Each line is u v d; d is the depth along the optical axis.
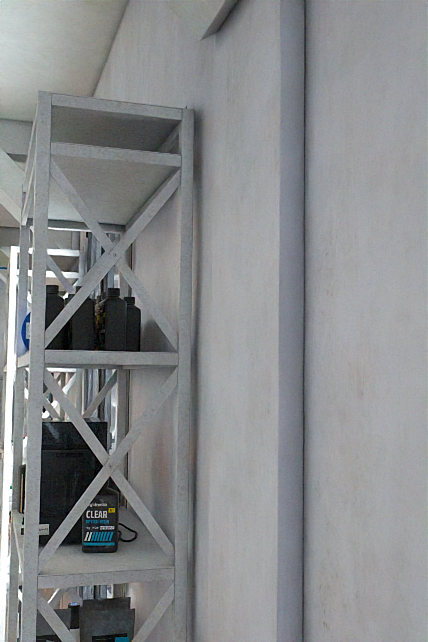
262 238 1.412
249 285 1.474
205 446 1.909
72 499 2.496
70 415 1.902
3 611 4.072
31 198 2.406
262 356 1.391
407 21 1.031
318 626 1.238
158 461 2.421
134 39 3.115
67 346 2.405
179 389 1.982
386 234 1.066
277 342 1.321
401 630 0.994
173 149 2.364
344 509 1.162
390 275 1.052
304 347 1.331
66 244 4.799
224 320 1.624
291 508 1.302
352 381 1.151
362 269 1.132
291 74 1.359
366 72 1.141
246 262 1.496
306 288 1.331
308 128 1.346
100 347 2.261
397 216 1.039
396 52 1.057
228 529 1.549
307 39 1.364
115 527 2.098
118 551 2.113
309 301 1.316
